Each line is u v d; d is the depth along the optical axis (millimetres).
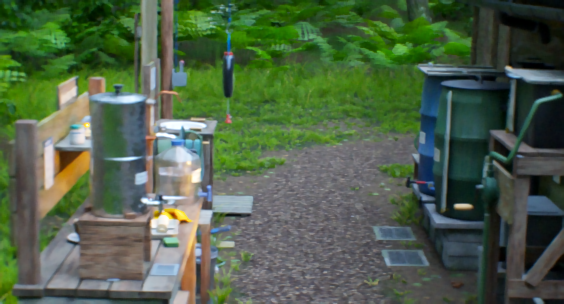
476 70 7728
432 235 7710
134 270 3957
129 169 3933
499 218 5600
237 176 9914
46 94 14554
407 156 11233
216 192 9190
